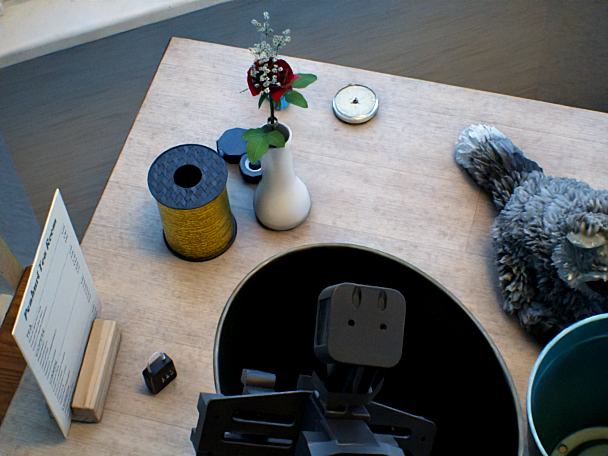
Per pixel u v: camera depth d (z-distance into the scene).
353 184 1.406
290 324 1.068
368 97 1.458
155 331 1.318
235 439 0.804
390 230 1.370
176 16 1.539
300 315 1.067
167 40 1.666
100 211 1.406
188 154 1.316
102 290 1.349
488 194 1.388
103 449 1.248
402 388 1.125
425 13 1.794
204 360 1.296
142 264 1.364
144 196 1.413
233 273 1.352
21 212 1.866
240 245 1.371
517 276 1.272
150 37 1.652
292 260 1.017
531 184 1.309
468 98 1.463
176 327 1.319
